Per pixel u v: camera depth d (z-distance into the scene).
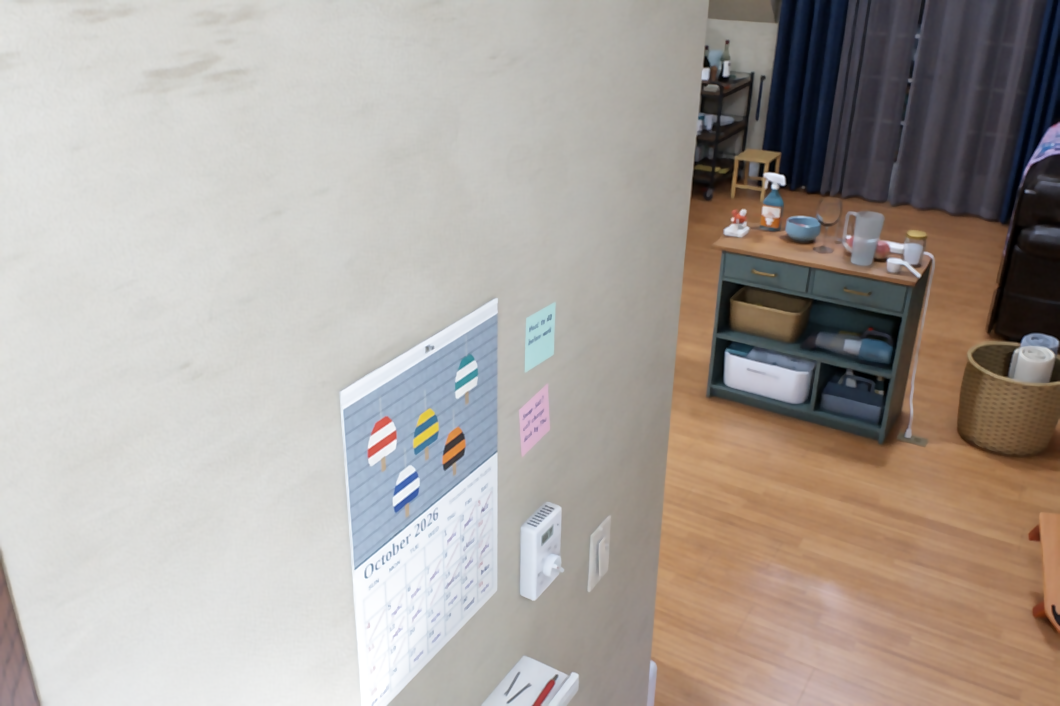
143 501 0.770
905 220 7.065
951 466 4.129
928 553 3.599
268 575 0.921
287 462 0.905
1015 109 6.678
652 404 1.708
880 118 7.193
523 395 1.280
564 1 1.135
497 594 1.353
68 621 0.734
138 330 0.726
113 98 0.664
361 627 1.070
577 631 1.650
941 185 7.177
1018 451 4.178
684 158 1.564
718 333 4.518
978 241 6.664
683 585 3.429
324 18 0.814
